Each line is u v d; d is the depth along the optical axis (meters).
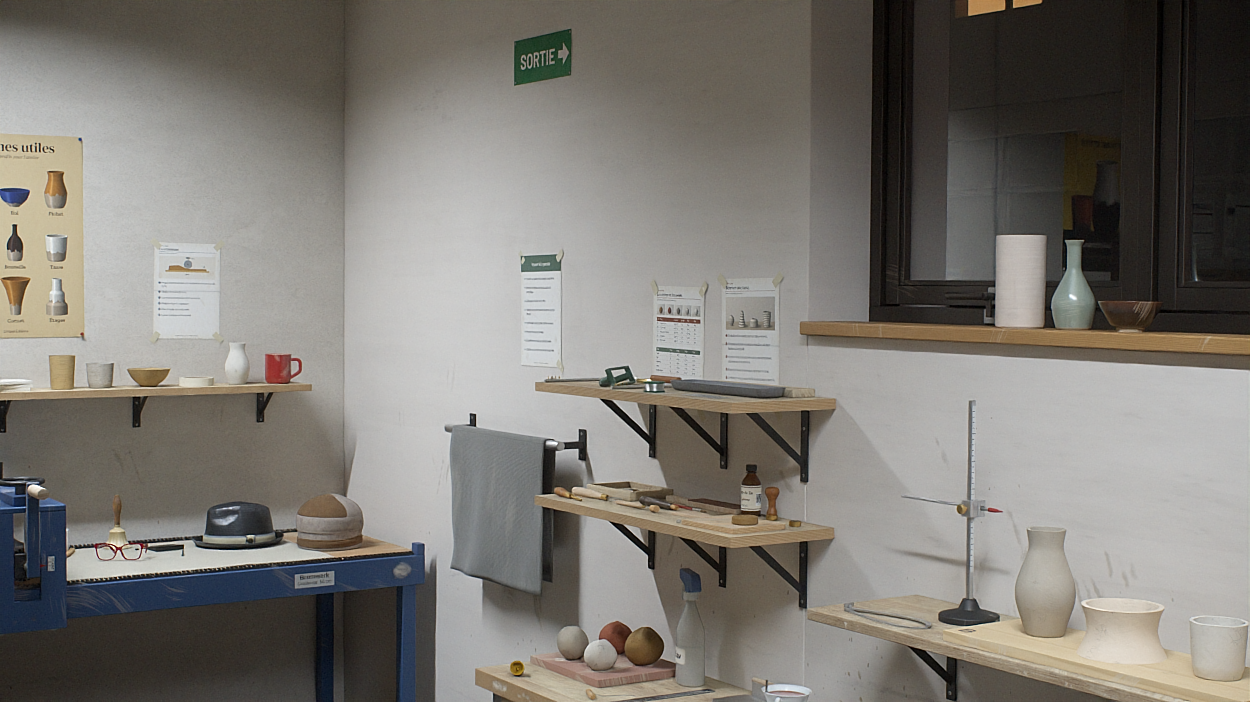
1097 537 2.999
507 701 3.975
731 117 3.871
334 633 5.684
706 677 3.964
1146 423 2.906
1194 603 2.829
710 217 3.944
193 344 5.387
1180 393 2.846
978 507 3.104
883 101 3.705
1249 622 2.740
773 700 3.545
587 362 4.400
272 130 5.504
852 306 3.724
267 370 5.407
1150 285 3.108
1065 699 3.066
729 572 3.903
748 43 3.815
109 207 5.228
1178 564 2.855
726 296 3.895
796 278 3.686
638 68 4.184
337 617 5.688
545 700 3.769
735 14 3.853
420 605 5.224
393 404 5.361
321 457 5.637
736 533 3.482
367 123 5.492
